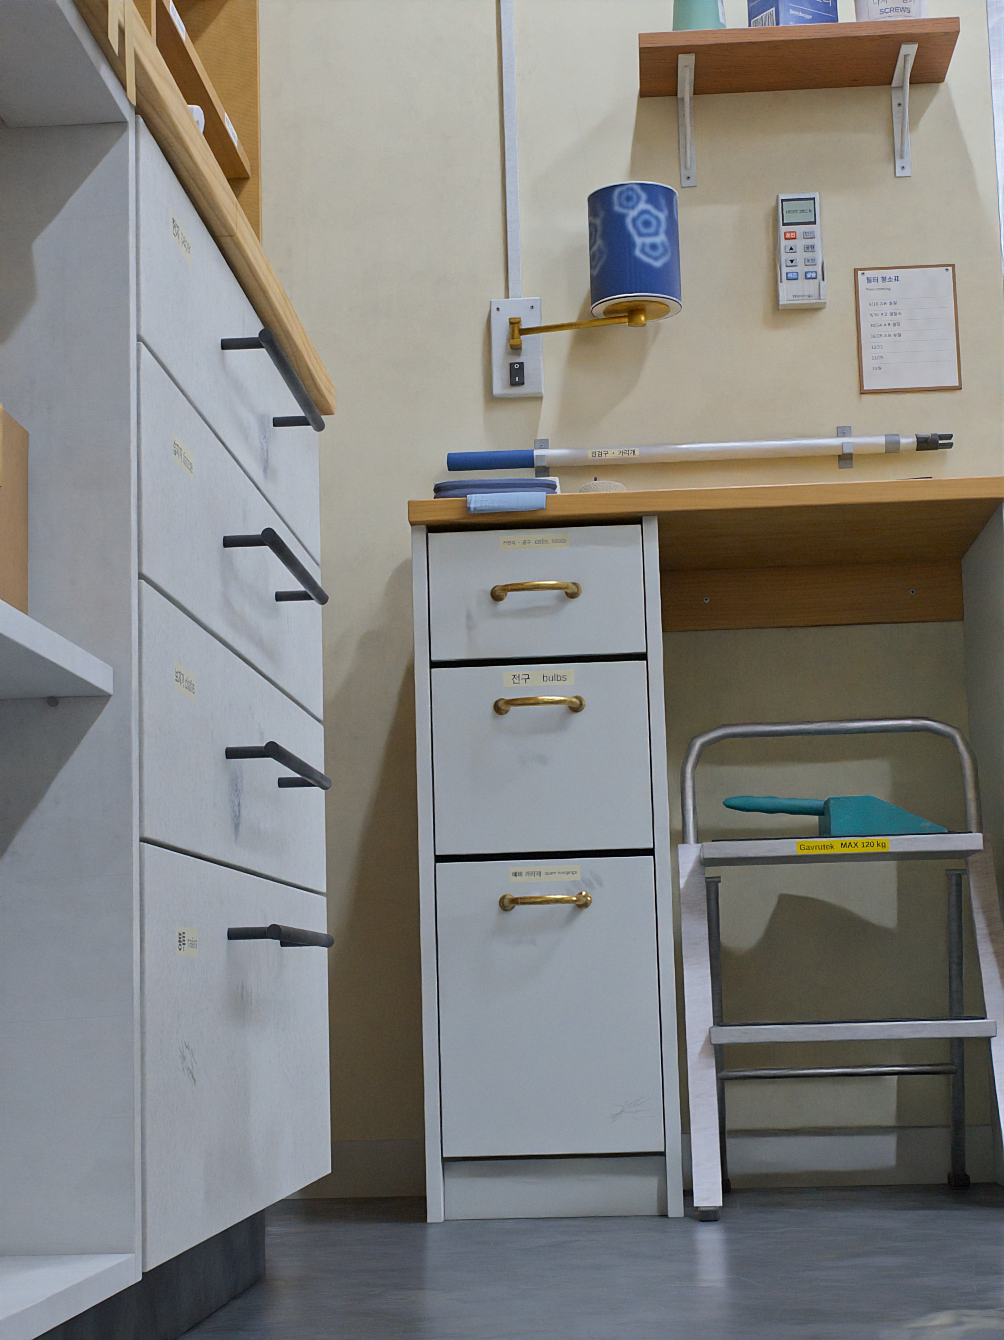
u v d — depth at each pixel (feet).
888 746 10.447
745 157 10.870
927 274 10.724
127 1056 4.750
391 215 10.938
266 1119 6.257
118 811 4.822
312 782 6.483
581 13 11.019
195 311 5.663
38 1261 4.590
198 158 5.471
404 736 10.589
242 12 11.007
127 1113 4.734
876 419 10.658
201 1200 5.336
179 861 5.228
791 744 10.475
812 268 10.688
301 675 7.195
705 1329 5.908
